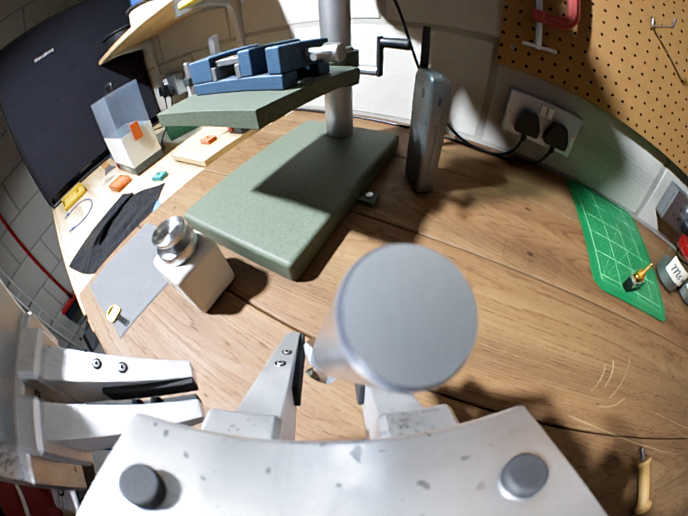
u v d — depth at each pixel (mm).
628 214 327
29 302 647
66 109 422
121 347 197
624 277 230
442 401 176
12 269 512
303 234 255
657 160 214
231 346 210
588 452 111
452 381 186
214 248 214
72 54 314
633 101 183
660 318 172
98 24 332
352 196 308
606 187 342
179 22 472
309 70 197
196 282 203
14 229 503
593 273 240
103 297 237
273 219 271
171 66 636
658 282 214
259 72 172
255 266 269
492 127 421
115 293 242
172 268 191
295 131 422
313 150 369
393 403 54
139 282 254
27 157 330
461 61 356
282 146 384
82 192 537
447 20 305
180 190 378
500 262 263
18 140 261
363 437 161
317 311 234
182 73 643
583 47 190
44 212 703
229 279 246
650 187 258
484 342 205
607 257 256
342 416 173
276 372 68
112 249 360
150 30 399
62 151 483
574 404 149
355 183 310
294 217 272
